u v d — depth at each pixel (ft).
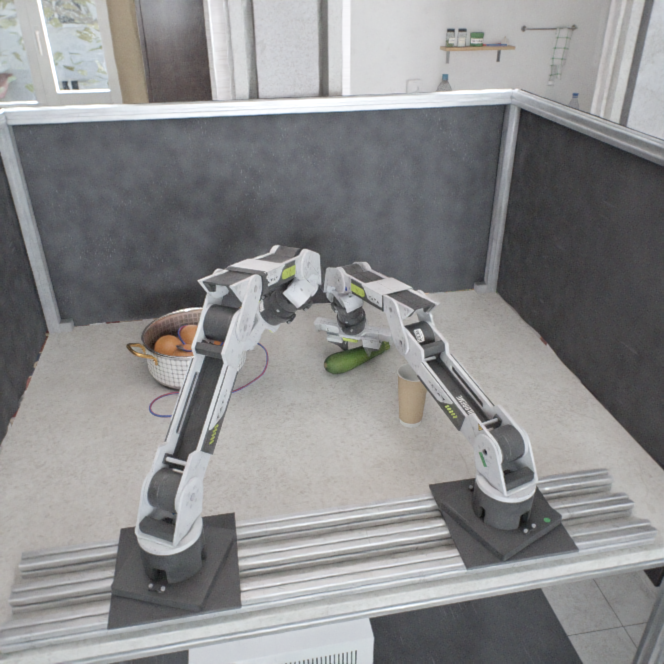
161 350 4.857
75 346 5.288
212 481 3.871
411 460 4.027
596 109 5.904
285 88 5.177
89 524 3.573
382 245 5.781
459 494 3.528
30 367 4.916
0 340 4.370
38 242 5.089
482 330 5.486
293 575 3.142
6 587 3.208
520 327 5.529
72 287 5.418
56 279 5.368
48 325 5.434
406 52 11.399
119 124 4.857
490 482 3.292
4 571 3.294
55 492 3.796
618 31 5.510
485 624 5.412
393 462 4.012
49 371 4.956
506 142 5.404
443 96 5.110
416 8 11.067
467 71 11.745
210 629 3.023
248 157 5.162
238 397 4.638
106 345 5.299
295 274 3.714
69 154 4.900
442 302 5.957
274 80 5.133
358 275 4.250
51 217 5.104
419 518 3.586
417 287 6.076
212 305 3.202
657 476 3.887
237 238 5.494
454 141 5.423
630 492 3.769
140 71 12.392
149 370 4.810
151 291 5.584
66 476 3.916
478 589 3.266
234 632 3.149
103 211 5.154
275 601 3.081
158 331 5.017
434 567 3.180
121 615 2.929
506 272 5.884
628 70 5.583
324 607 3.103
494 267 6.021
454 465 3.984
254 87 5.458
